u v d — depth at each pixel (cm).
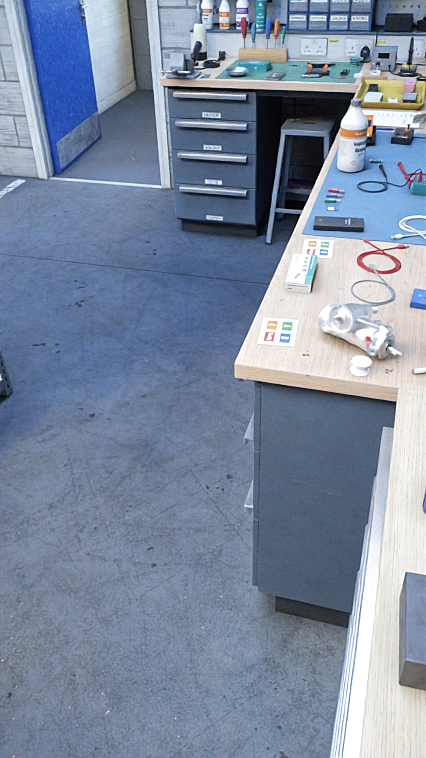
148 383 276.9
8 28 421.4
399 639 77.3
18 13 415.9
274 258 365.8
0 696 170.6
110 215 422.6
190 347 297.6
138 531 213.0
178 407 263.4
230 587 194.8
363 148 213.3
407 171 216.8
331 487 149.4
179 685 171.3
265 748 158.0
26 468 238.3
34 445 248.1
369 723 70.4
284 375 131.2
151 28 394.8
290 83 321.7
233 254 371.6
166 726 163.0
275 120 387.3
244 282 344.8
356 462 142.5
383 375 128.1
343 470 145.1
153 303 330.5
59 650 180.4
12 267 368.0
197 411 260.9
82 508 221.8
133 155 517.3
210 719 164.0
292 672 173.1
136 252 377.9
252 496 172.2
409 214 188.9
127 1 640.4
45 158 472.7
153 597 192.9
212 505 220.9
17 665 177.3
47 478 233.8
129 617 187.9
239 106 339.1
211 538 209.7
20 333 312.1
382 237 177.3
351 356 133.6
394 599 82.4
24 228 410.7
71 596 194.1
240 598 191.6
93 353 296.4
